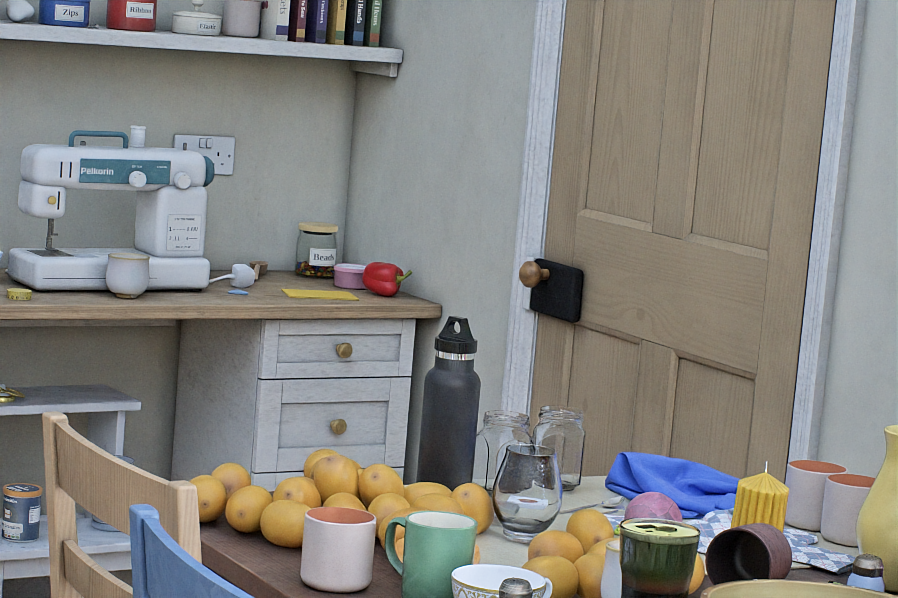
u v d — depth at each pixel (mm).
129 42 4603
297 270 5030
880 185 3562
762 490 2624
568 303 4303
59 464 2536
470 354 2871
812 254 3694
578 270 4294
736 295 3888
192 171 4635
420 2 4864
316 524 2439
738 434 3898
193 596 1982
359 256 5109
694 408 4010
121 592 2392
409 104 4906
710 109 3971
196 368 4906
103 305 4390
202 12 4763
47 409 4569
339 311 4653
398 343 4779
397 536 2602
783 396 3774
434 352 4808
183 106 4924
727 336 3910
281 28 4822
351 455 4757
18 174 4760
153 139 4901
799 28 3739
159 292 4615
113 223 4886
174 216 4618
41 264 4460
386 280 4810
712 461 3964
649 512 2711
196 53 4919
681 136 4030
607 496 3019
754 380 3849
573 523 2674
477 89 4653
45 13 4596
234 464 2783
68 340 4878
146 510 2138
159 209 4609
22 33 4486
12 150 4744
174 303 4484
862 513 2660
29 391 4688
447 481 2873
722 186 3940
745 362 3865
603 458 4263
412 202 4894
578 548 2562
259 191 5050
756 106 3856
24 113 4744
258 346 4629
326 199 5138
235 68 4971
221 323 4790
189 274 4635
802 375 3714
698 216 4001
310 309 4619
